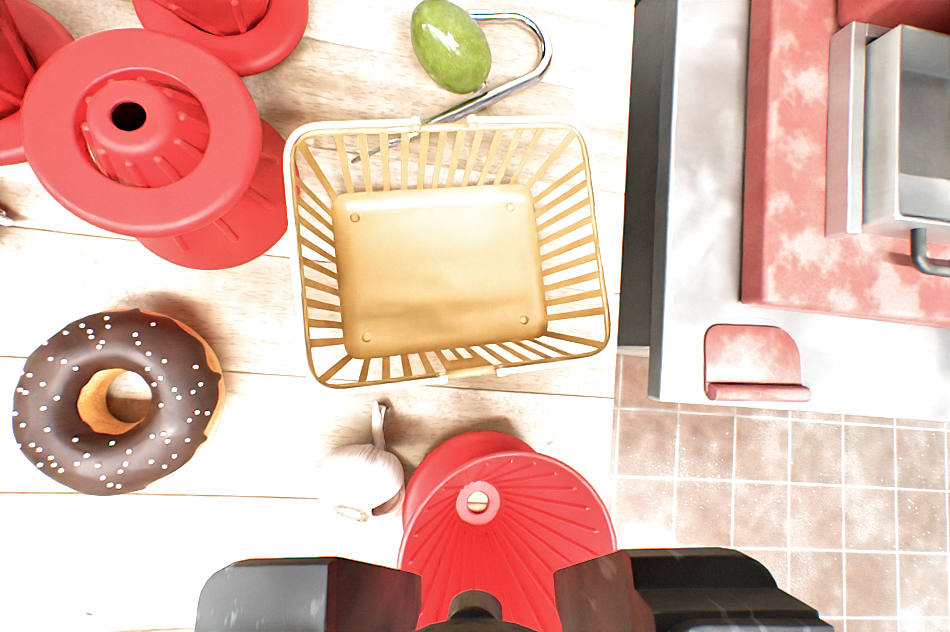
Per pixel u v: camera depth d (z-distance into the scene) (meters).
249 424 0.278
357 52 0.308
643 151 0.537
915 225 0.384
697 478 1.305
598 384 0.320
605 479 0.316
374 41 0.310
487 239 0.311
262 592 0.093
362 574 0.110
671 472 1.293
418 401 0.297
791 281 0.402
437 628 0.068
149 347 0.235
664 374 0.412
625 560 0.094
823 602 1.346
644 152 0.535
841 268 0.412
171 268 0.277
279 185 0.273
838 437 1.398
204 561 0.268
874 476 1.410
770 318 0.436
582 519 0.235
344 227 0.293
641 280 0.515
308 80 0.300
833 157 0.410
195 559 0.268
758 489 1.337
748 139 0.435
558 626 0.226
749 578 0.088
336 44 0.306
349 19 0.308
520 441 0.286
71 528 0.258
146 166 0.203
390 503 0.264
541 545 0.260
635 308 0.522
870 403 0.448
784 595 0.084
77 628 0.255
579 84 0.335
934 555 1.425
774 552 1.330
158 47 0.212
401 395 0.296
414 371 0.298
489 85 0.323
